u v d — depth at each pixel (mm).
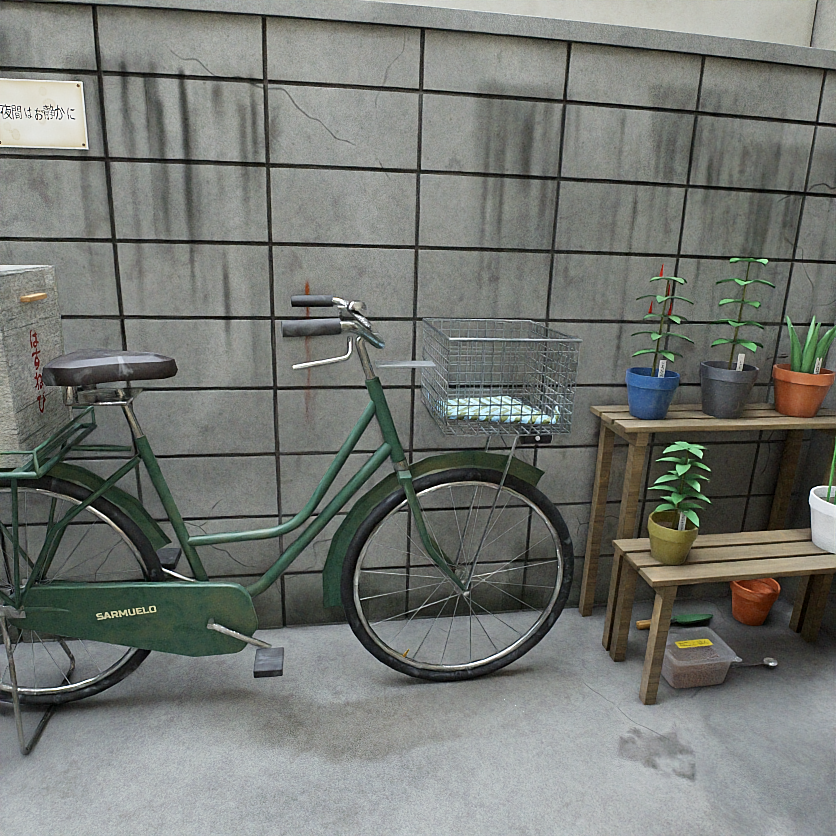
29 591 1442
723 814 1359
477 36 1585
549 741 1560
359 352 1461
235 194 1602
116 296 1625
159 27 1468
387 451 1533
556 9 2096
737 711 1673
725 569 1633
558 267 1793
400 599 2023
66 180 1529
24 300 1279
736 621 2087
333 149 1609
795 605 2027
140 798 1358
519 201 1722
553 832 1312
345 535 1600
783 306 1957
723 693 1742
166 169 1559
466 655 1883
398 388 1826
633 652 1915
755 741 1569
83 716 1586
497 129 1659
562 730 1597
